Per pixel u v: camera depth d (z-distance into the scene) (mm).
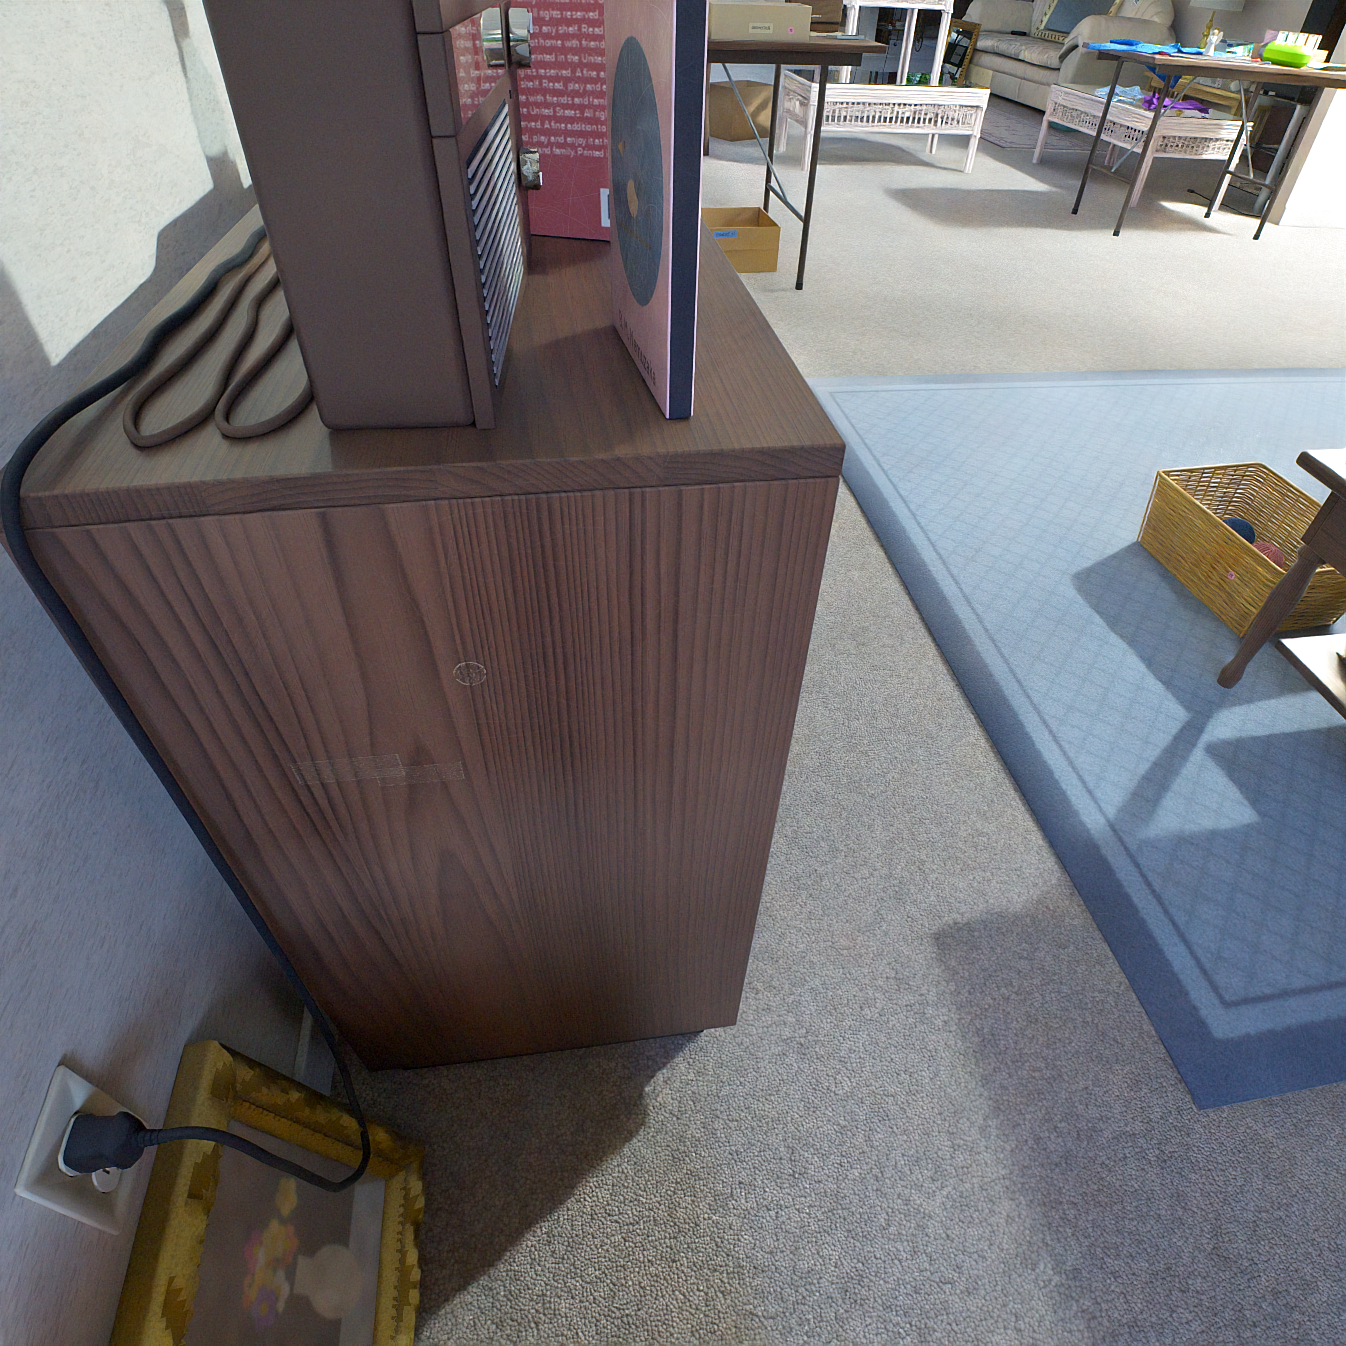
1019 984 964
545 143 571
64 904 469
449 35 281
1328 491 1857
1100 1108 858
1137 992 951
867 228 3437
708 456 370
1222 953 988
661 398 390
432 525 374
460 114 301
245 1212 580
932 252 3199
